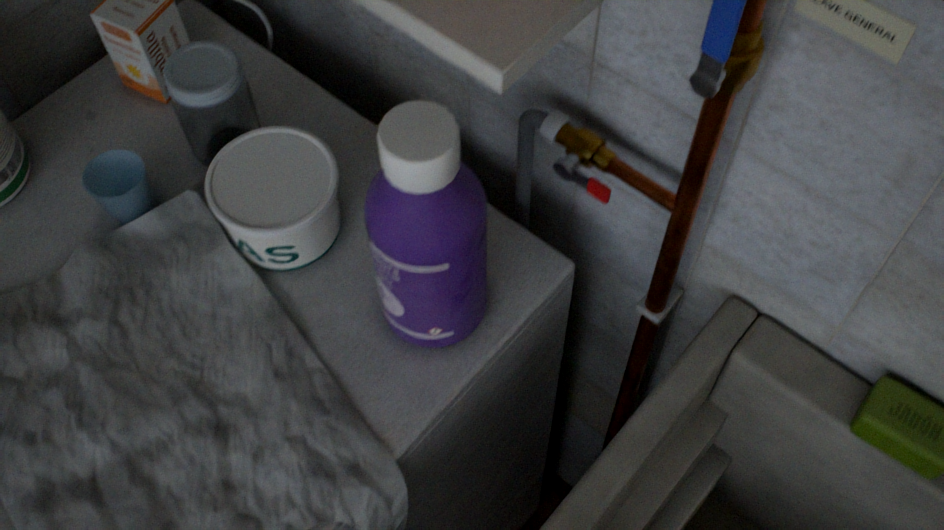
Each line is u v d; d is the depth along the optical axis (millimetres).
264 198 918
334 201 946
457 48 610
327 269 975
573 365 1350
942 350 809
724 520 1160
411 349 928
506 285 966
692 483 1055
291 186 926
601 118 908
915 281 774
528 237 996
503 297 959
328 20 1139
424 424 889
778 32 693
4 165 983
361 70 1171
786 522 1092
